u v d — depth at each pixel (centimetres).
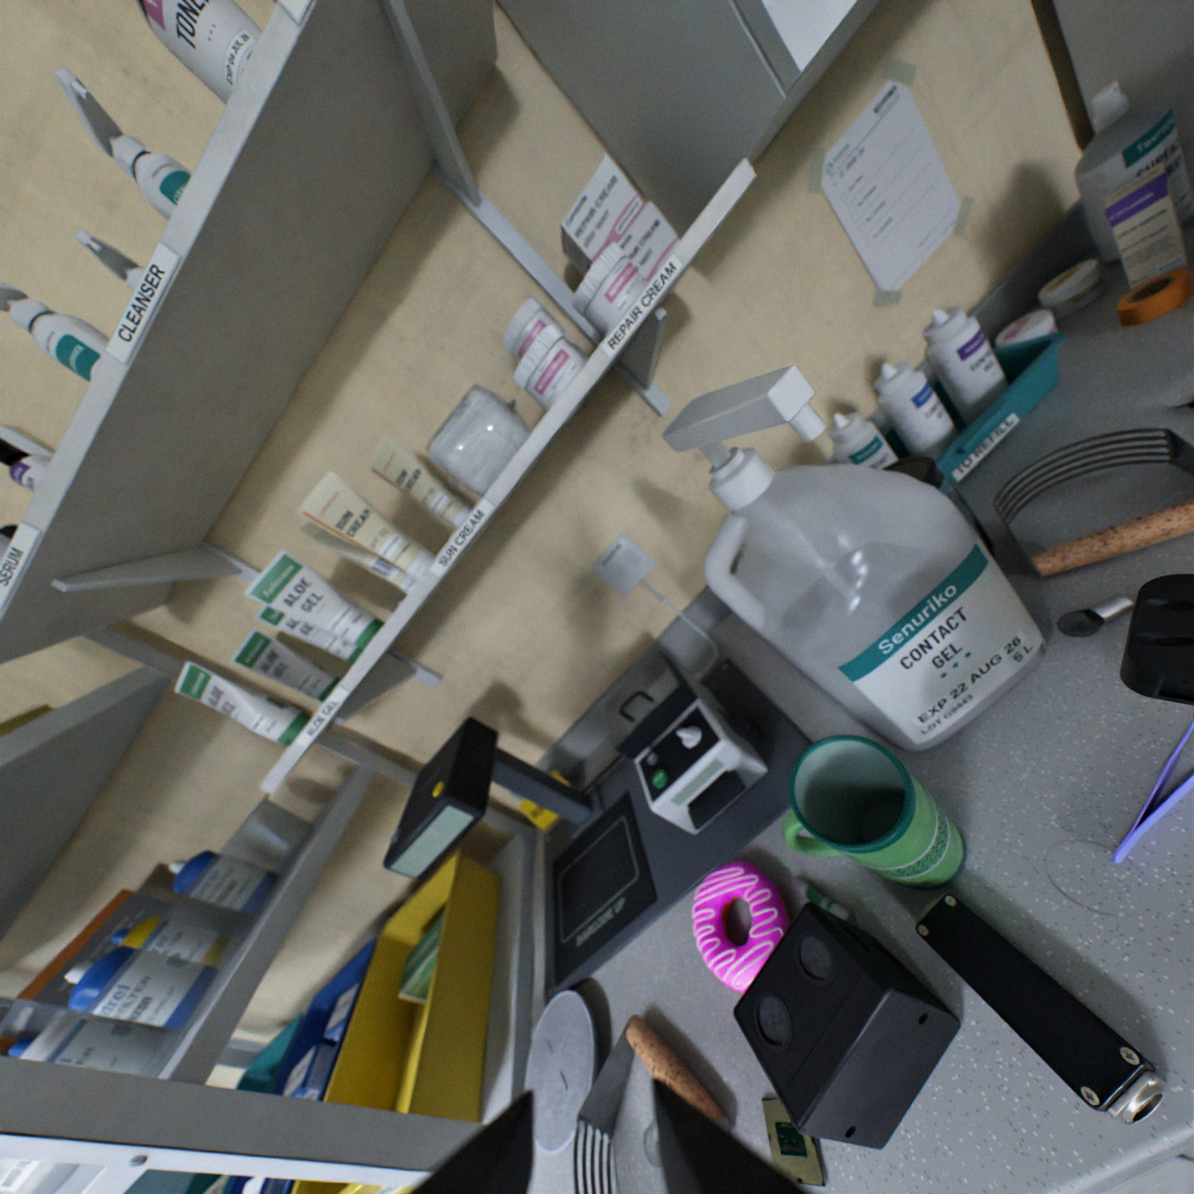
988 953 24.7
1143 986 21.9
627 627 73.3
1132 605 30.8
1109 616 31.4
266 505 57.5
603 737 79.6
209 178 29.1
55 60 40.1
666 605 72.8
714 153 39.1
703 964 39.9
